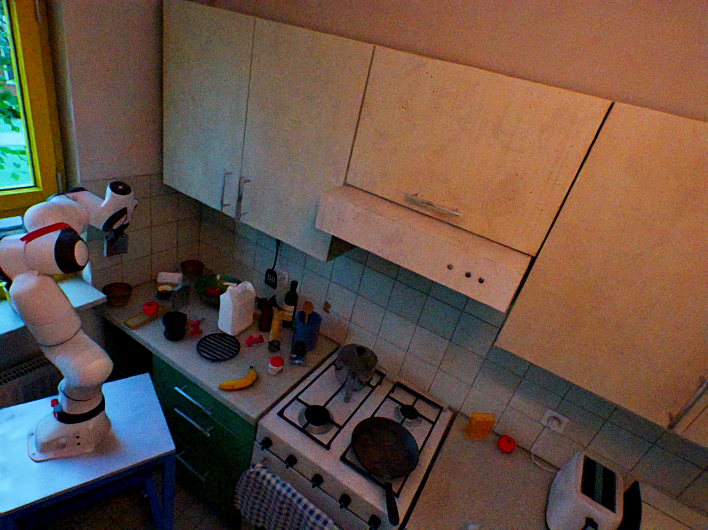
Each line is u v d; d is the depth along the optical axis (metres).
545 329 1.102
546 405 1.499
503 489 1.414
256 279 2.074
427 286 1.592
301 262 1.884
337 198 1.133
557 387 1.456
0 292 1.541
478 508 1.327
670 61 1.043
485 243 1.072
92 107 1.466
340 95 1.188
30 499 1.108
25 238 0.976
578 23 1.112
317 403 1.576
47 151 1.456
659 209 0.893
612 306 1.001
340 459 1.379
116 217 1.361
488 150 1.032
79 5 1.305
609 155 0.908
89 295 1.685
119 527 1.825
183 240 2.105
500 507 1.349
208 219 2.116
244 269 2.096
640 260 0.941
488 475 1.452
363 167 1.224
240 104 1.383
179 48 1.442
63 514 1.658
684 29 1.012
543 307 1.086
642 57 1.068
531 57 1.191
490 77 0.978
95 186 1.588
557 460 1.546
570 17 1.117
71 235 1.015
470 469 1.457
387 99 1.122
